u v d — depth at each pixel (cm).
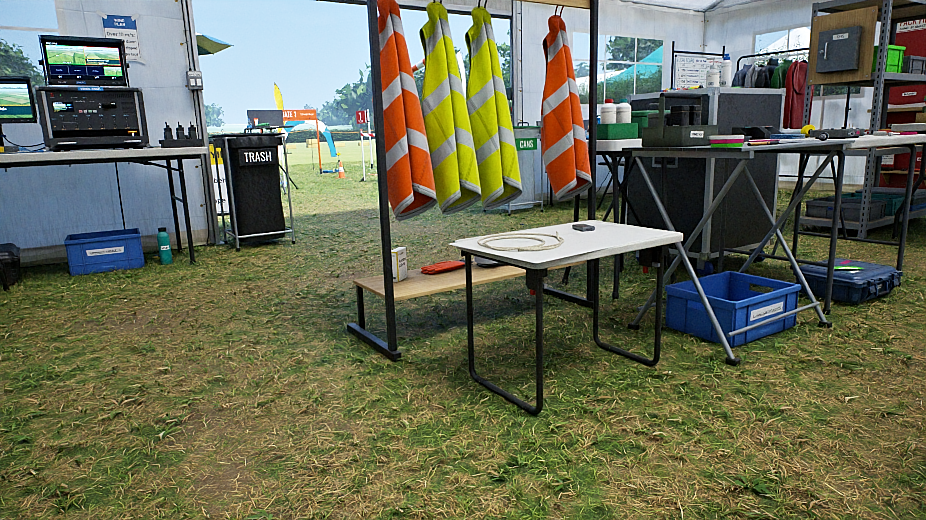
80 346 224.2
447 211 216.6
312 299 284.5
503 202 227.6
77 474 139.4
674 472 132.3
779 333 217.7
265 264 363.2
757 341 205.6
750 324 207.7
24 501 129.4
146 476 137.6
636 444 144.5
